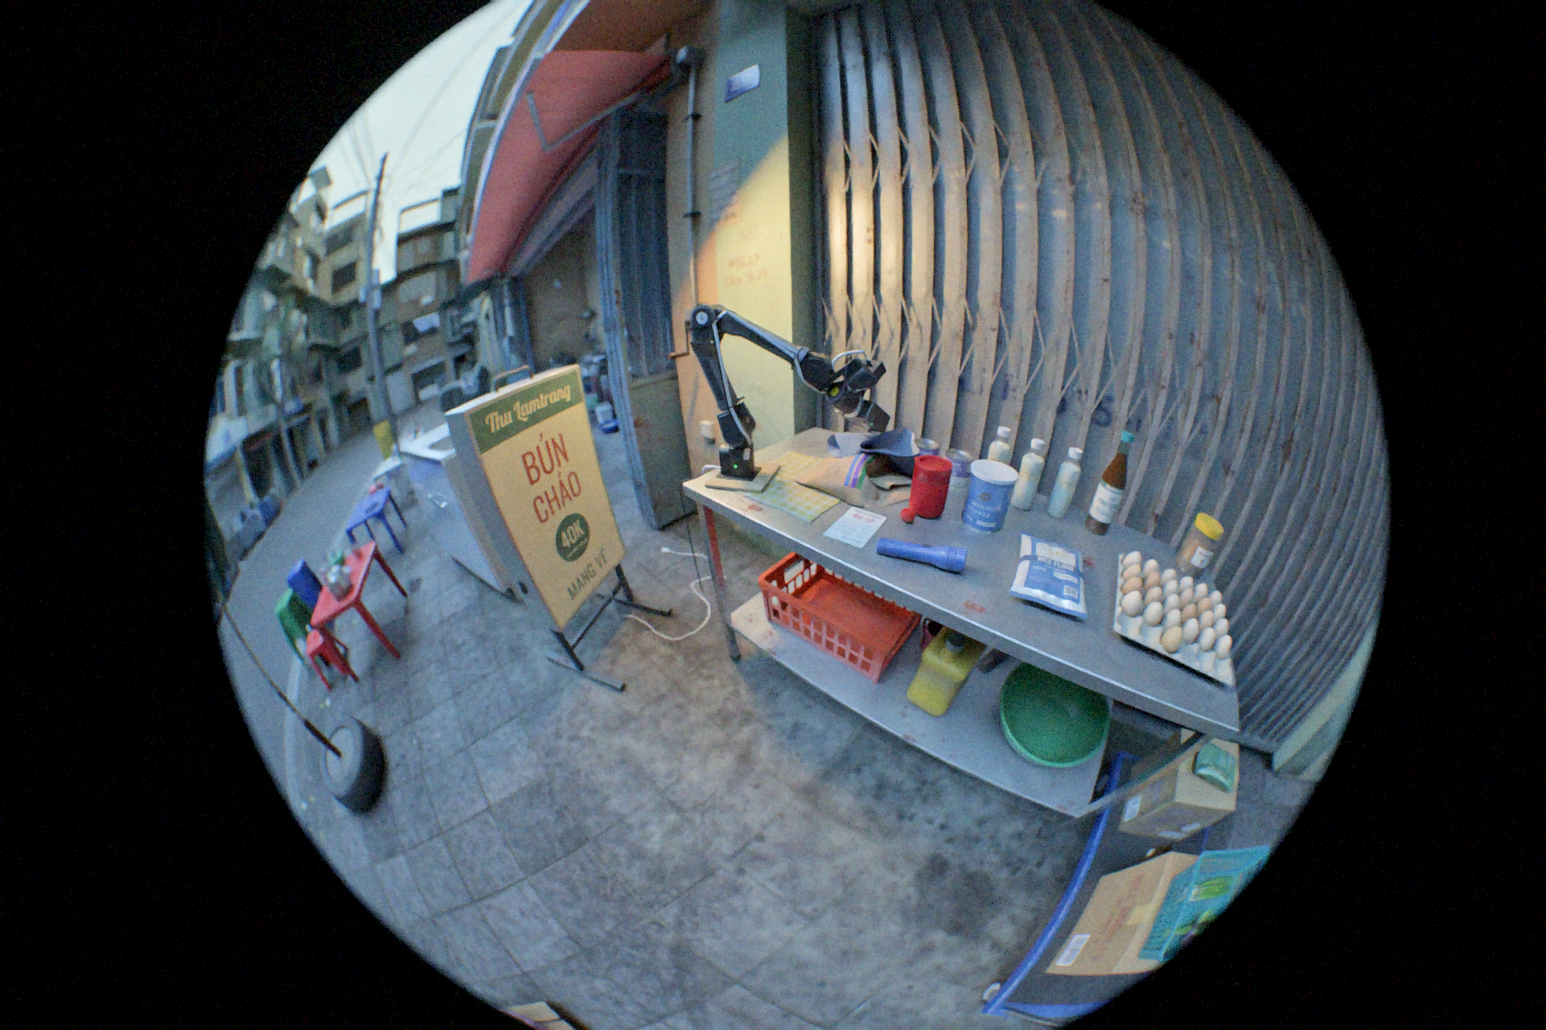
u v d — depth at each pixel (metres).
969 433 1.086
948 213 0.790
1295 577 0.317
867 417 0.797
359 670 0.811
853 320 1.152
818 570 1.373
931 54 0.434
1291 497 0.324
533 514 0.903
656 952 0.350
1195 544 0.486
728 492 0.885
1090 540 0.666
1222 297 0.351
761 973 0.330
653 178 1.191
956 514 0.780
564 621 1.039
